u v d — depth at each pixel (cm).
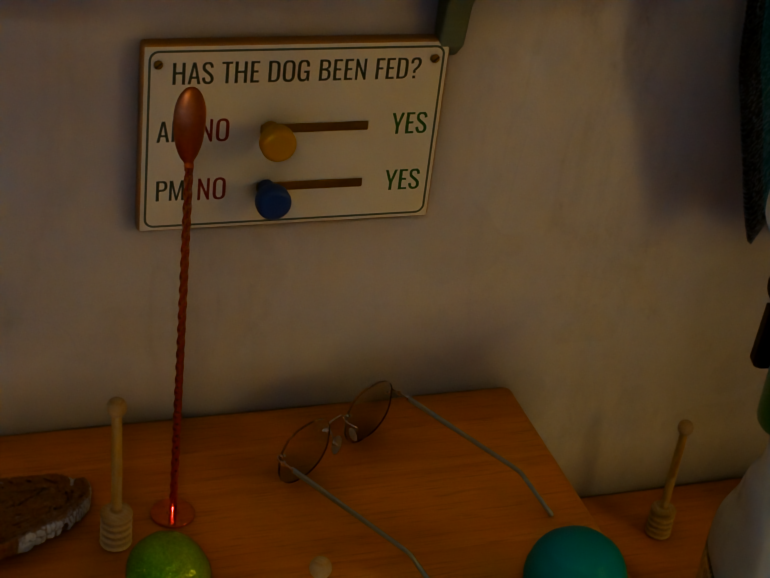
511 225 109.6
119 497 94.5
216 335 106.7
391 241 107.1
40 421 105.9
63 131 95.1
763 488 101.3
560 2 101.2
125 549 96.1
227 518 99.9
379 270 108.1
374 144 101.0
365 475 105.3
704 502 126.7
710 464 129.3
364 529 100.4
